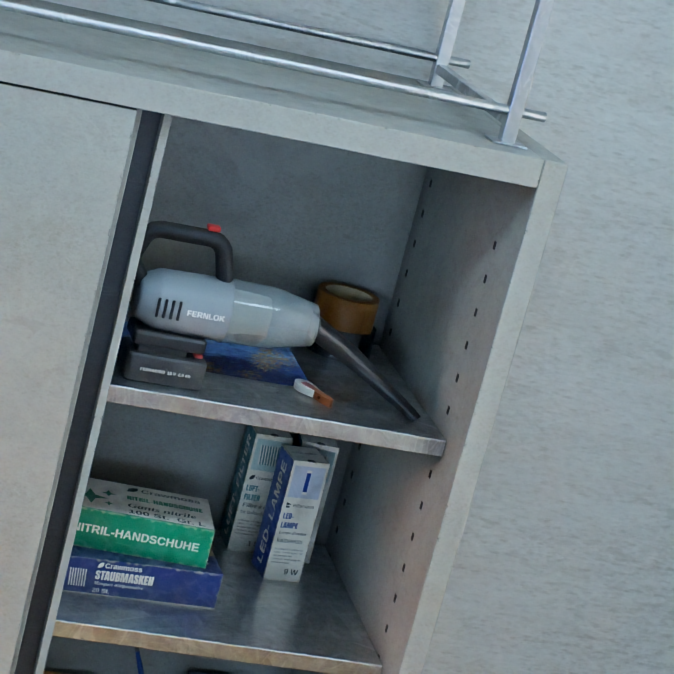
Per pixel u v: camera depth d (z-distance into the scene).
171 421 3.091
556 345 3.171
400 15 2.963
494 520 3.250
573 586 3.312
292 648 2.797
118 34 2.722
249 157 2.980
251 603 2.913
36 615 2.685
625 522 3.291
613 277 3.150
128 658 3.206
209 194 2.988
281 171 2.995
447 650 3.311
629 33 3.029
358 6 2.948
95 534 2.820
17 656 2.681
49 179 2.454
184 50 2.723
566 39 3.016
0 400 2.533
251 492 3.063
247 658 2.773
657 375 3.217
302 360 2.928
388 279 3.077
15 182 2.449
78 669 3.198
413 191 3.039
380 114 2.588
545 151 2.614
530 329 3.155
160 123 2.493
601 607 3.334
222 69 2.640
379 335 3.103
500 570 3.281
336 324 2.953
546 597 3.311
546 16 2.550
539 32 2.555
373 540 2.960
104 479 3.103
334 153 3.000
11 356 2.517
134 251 2.530
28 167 2.445
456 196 2.869
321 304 2.965
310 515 2.995
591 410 3.217
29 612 2.682
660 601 3.349
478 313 2.689
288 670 3.261
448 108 2.779
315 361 2.939
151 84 2.433
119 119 2.445
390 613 2.824
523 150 2.579
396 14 2.961
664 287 3.170
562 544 3.284
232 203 2.998
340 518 3.145
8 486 2.571
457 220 2.845
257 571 3.032
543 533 3.272
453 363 2.752
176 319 2.623
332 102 2.590
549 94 3.039
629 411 3.228
